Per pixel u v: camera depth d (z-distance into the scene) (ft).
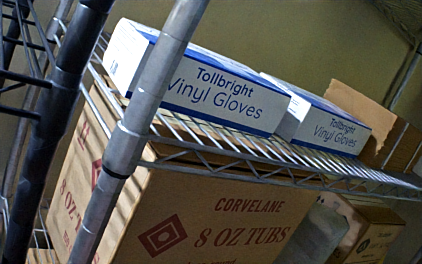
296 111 1.776
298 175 2.126
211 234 1.975
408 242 6.073
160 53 0.991
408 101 4.784
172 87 1.344
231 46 2.937
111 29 2.401
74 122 2.603
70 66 0.870
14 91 2.263
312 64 3.475
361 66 3.865
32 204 0.999
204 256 2.052
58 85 0.877
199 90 1.397
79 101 2.545
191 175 1.669
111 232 1.714
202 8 0.966
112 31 2.411
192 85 1.375
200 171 1.268
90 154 2.005
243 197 1.949
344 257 3.403
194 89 1.386
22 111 0.866
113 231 1.701
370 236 3.403
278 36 3.111
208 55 1.561
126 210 1.639
